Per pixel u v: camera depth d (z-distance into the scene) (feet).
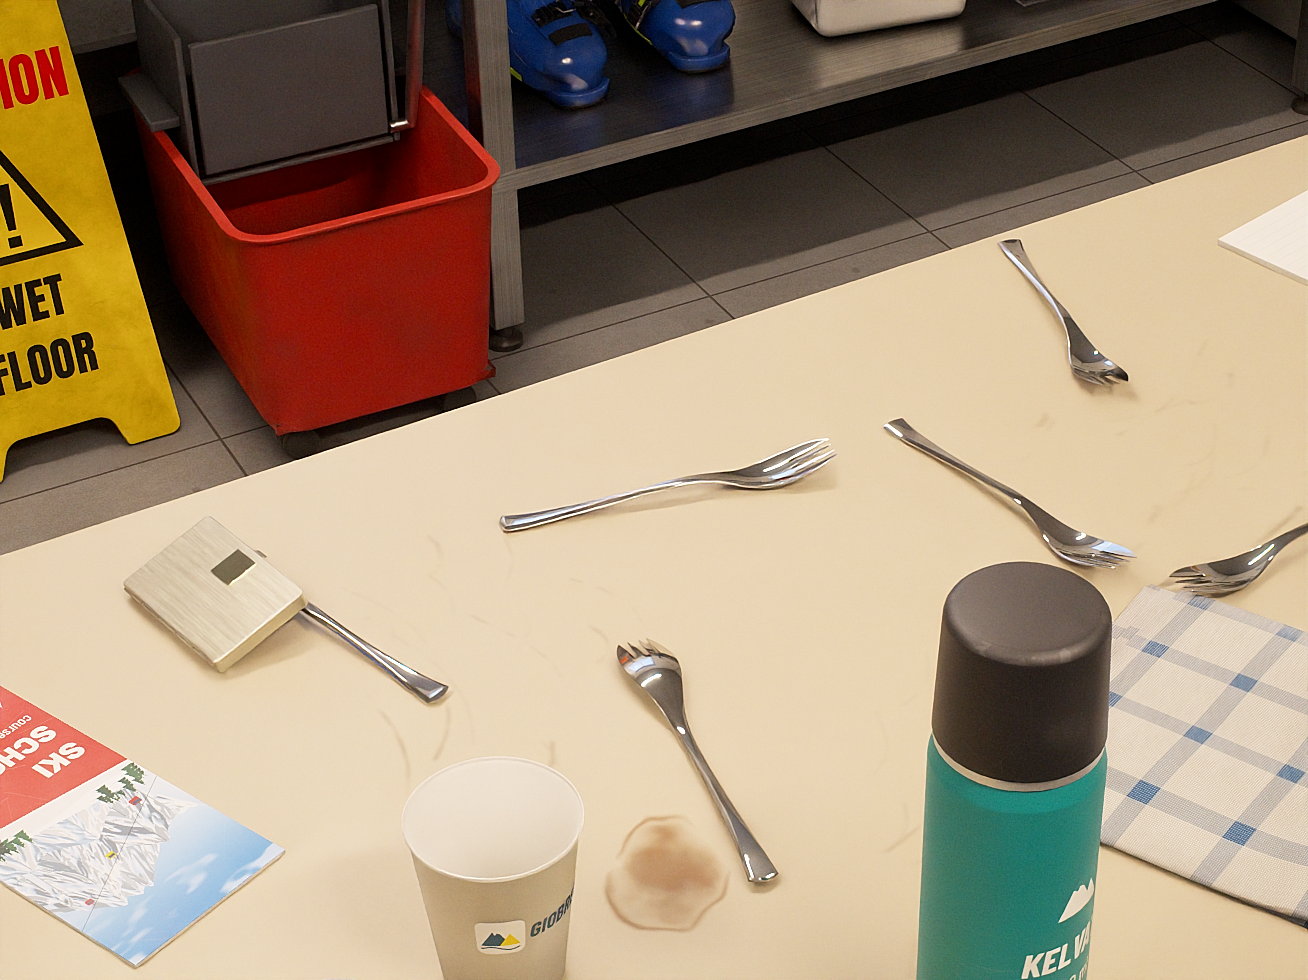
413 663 4.687
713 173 11.134
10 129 9.062
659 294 10.362
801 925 4.147
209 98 9.345
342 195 10.408
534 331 10.164
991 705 3.417
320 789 4.426
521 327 10.189
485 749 4.498
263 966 4.101
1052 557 4.897
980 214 10.810
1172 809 4.311
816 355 5.466
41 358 9.342
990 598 3.461
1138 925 4.132
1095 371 5.374
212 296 9.513
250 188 10.228
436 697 4.591
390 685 4.640
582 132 9.878
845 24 10.406
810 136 11.378
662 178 11.109
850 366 5.430
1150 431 5.219
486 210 9.160
